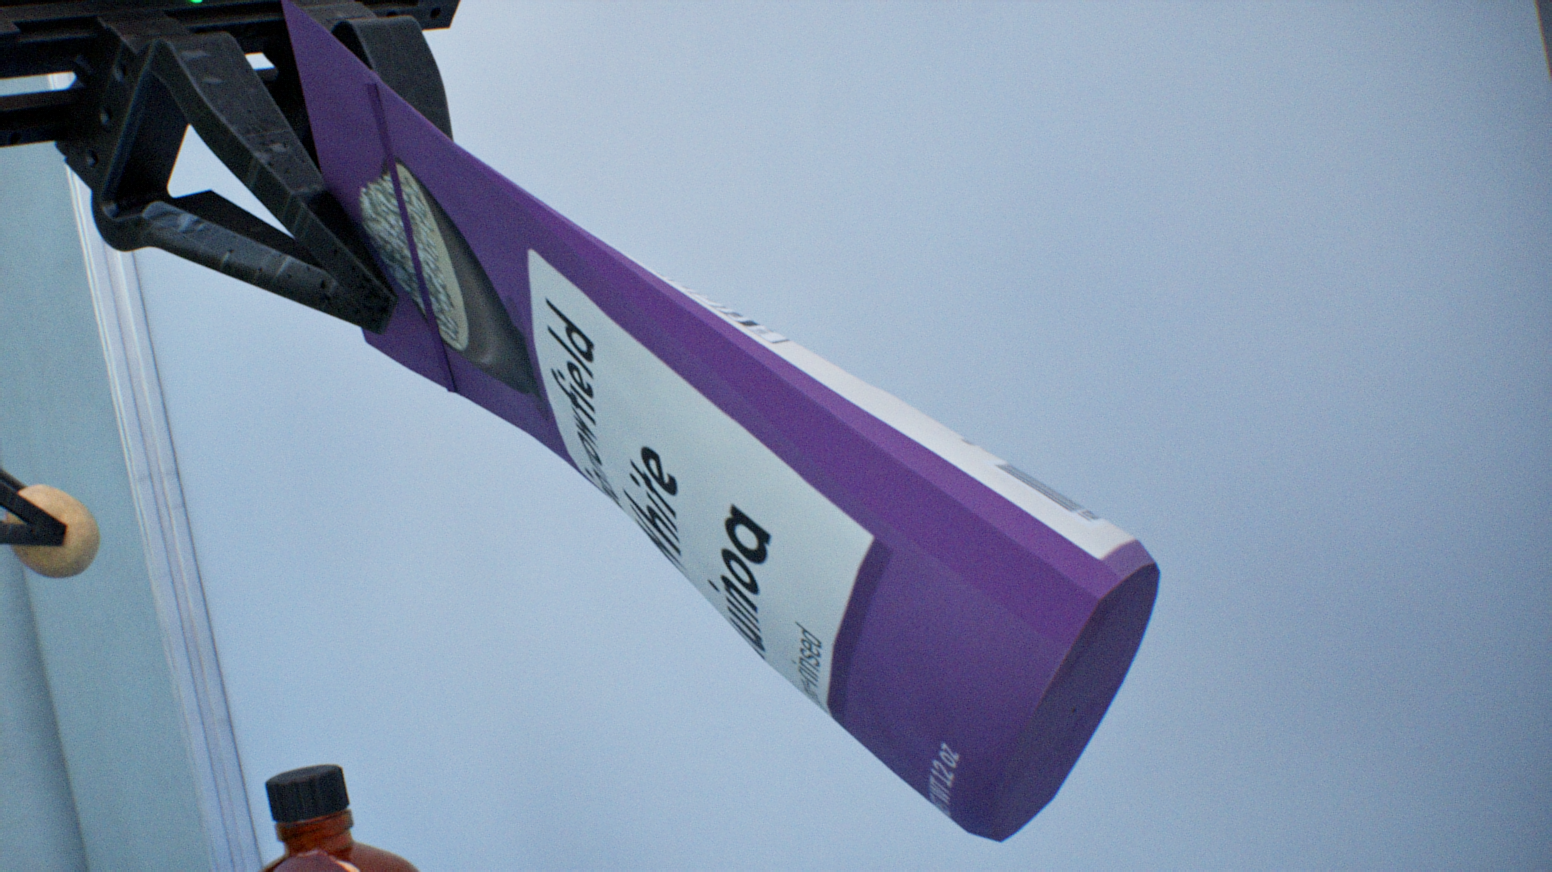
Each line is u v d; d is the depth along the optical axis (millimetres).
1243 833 736
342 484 1537
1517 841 624
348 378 1481
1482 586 619
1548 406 585
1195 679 744
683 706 1112
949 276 829
